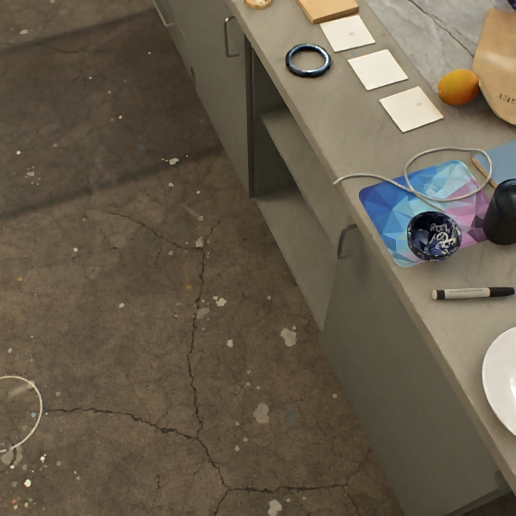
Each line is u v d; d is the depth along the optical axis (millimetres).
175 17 2359
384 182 1178
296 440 1865
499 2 1446
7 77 2644
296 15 1423
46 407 1915
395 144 1227
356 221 1166
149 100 2576
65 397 1931
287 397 1932
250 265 2174
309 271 2027
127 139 2468
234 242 2222
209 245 2216
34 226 2256
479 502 1197
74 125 2505
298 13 1427
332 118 1262
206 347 2017
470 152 1217
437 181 1179
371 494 1786
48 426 1885
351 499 1779
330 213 1642
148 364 1987
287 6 1439
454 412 1114
